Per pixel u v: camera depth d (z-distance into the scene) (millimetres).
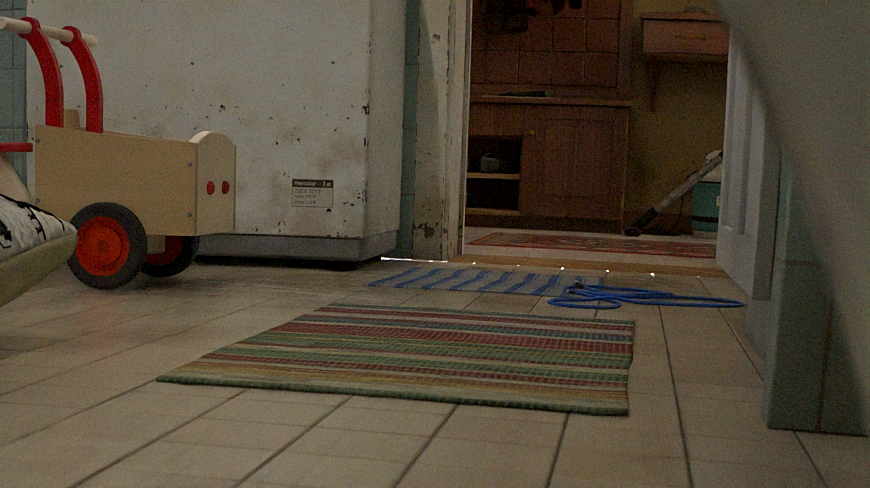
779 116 188
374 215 2720
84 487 892
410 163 3009
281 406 1191
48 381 1312
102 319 1823
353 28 2541
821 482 927
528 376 1353
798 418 1109
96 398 1221
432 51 2923
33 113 2818
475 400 1209
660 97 4835
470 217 4879
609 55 4846
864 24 144
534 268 2896
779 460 997
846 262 182
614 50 4835
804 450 1045
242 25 2616
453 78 2934
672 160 4873
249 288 2290
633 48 4827
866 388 198
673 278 2750
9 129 3339
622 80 4849
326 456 991
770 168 1209
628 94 4853
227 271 2639
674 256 3513
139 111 2734
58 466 951
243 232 2717
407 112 2984
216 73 2658
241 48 2628
